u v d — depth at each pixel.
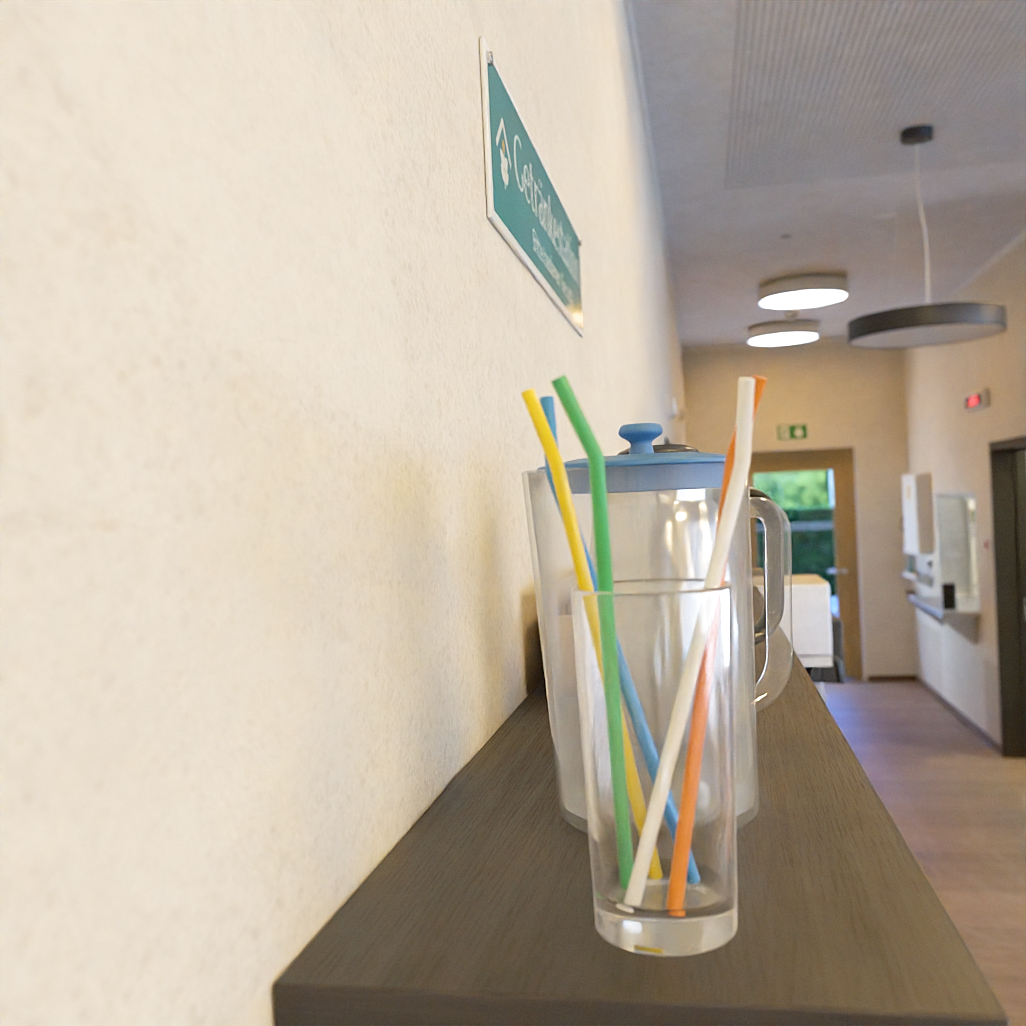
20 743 0.242
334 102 0.477
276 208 0.405
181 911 0.311
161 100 0.320
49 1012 0.248
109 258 0.288
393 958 0.384
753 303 7.803
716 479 0.517
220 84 0.361
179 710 0.315
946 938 0.380
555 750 0.694
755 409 0.393
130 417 0.295
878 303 8.045
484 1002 0.353
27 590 0.247
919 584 9.357
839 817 0.525
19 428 0.247
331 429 0.455
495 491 0.807
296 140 0.429
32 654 0.248
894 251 6.291
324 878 0.424
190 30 0.341
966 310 3.873
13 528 0.243
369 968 0.377
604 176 1.968
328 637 0.440
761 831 0.509
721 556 0.387
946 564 8.504
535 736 0.738
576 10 1.585
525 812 0.558
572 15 1.524
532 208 1.027
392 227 0.561
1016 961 3.924
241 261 0.372
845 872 0.449
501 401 0.848
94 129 0.283
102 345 0.283
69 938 0.257
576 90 1.534
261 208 0.391
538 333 1.062
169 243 0.321
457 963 0.377
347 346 0.480
